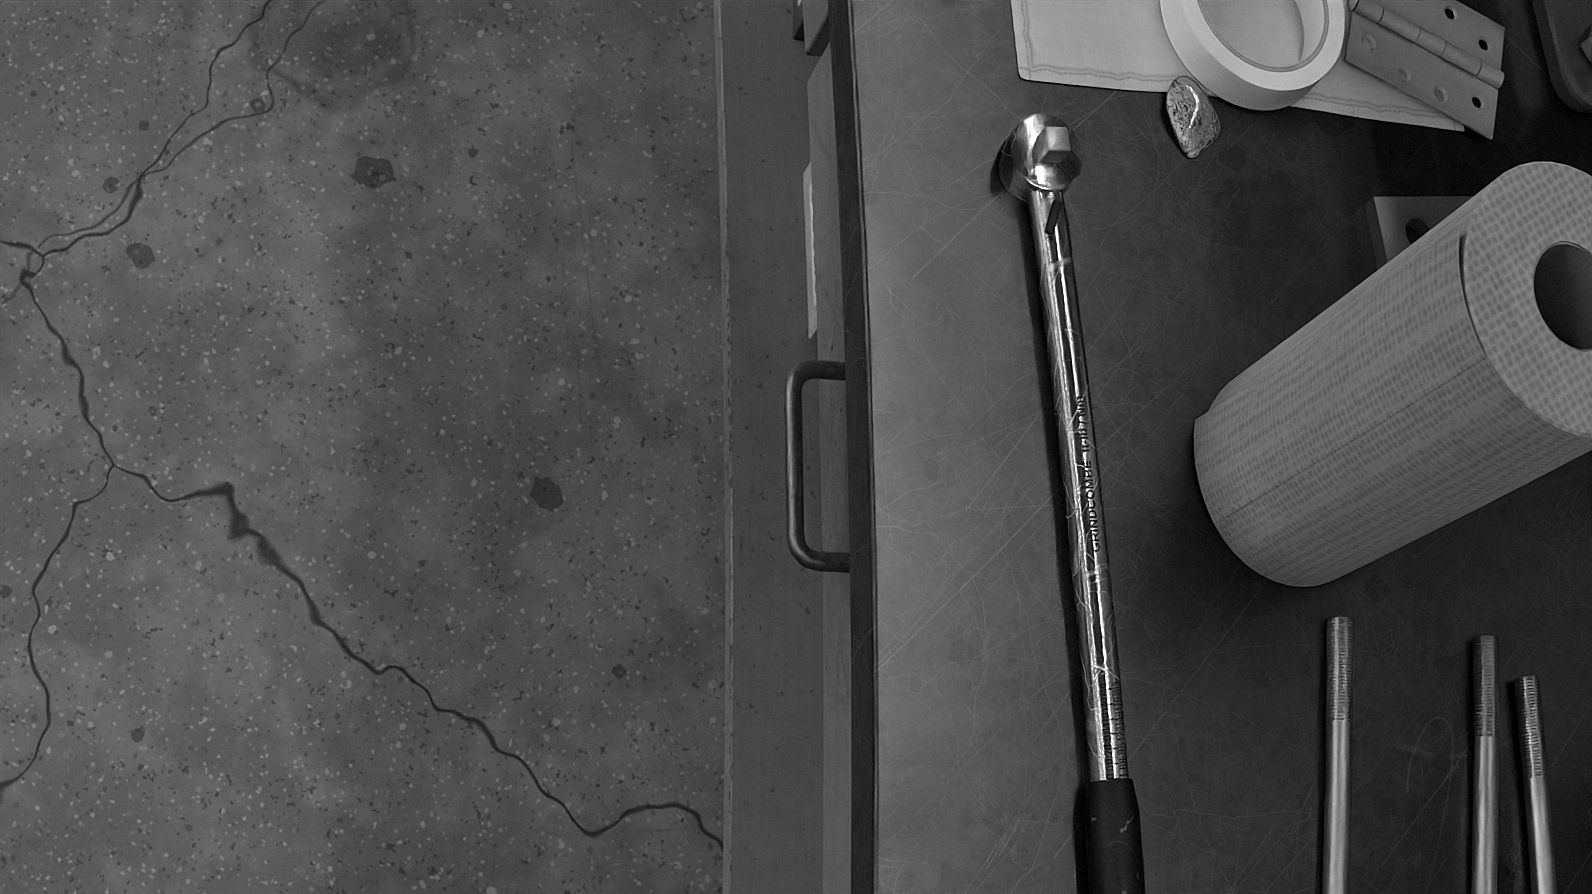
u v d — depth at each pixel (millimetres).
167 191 1941
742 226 1694
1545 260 733
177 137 1954
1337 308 841
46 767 1810
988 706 934
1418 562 950
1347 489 836
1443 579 947
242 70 1971
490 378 1895
